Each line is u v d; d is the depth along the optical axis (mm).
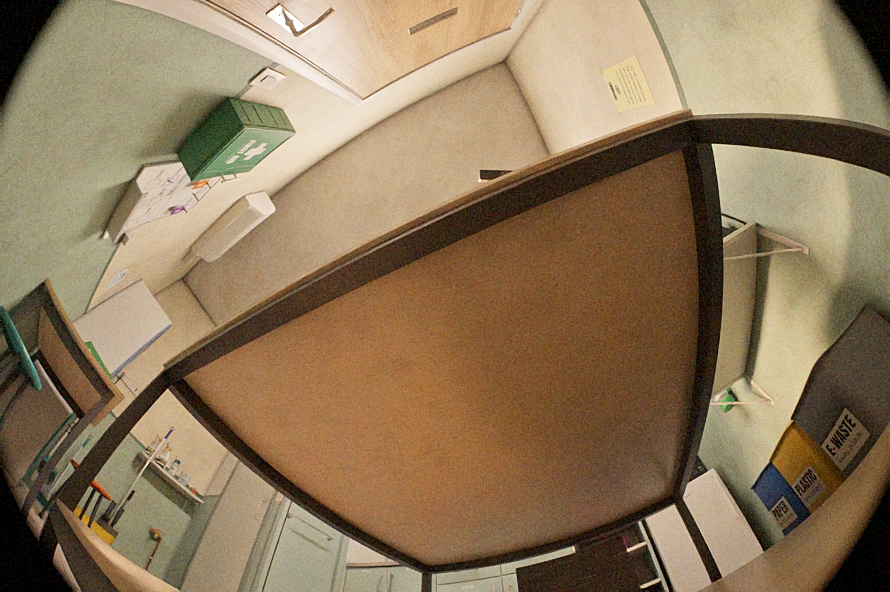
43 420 547
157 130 548
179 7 256
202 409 596
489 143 2359
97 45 175
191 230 1628
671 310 512
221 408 618
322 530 1710
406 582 1435
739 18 332
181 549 1329
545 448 672
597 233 447
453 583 1405
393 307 497
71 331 569
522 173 410
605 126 1324
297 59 719
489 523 866
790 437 387
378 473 709
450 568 1065
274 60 645
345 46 823
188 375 574
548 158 410
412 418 611
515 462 693
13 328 245
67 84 172
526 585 432
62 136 247
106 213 633
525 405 600
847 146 101
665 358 564
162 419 1930
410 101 2092
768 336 735
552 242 453
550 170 373
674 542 956
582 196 423
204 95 584
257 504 1621
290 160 1811
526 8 1065
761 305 743
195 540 1406
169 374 525
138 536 1090
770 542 656
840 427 224
